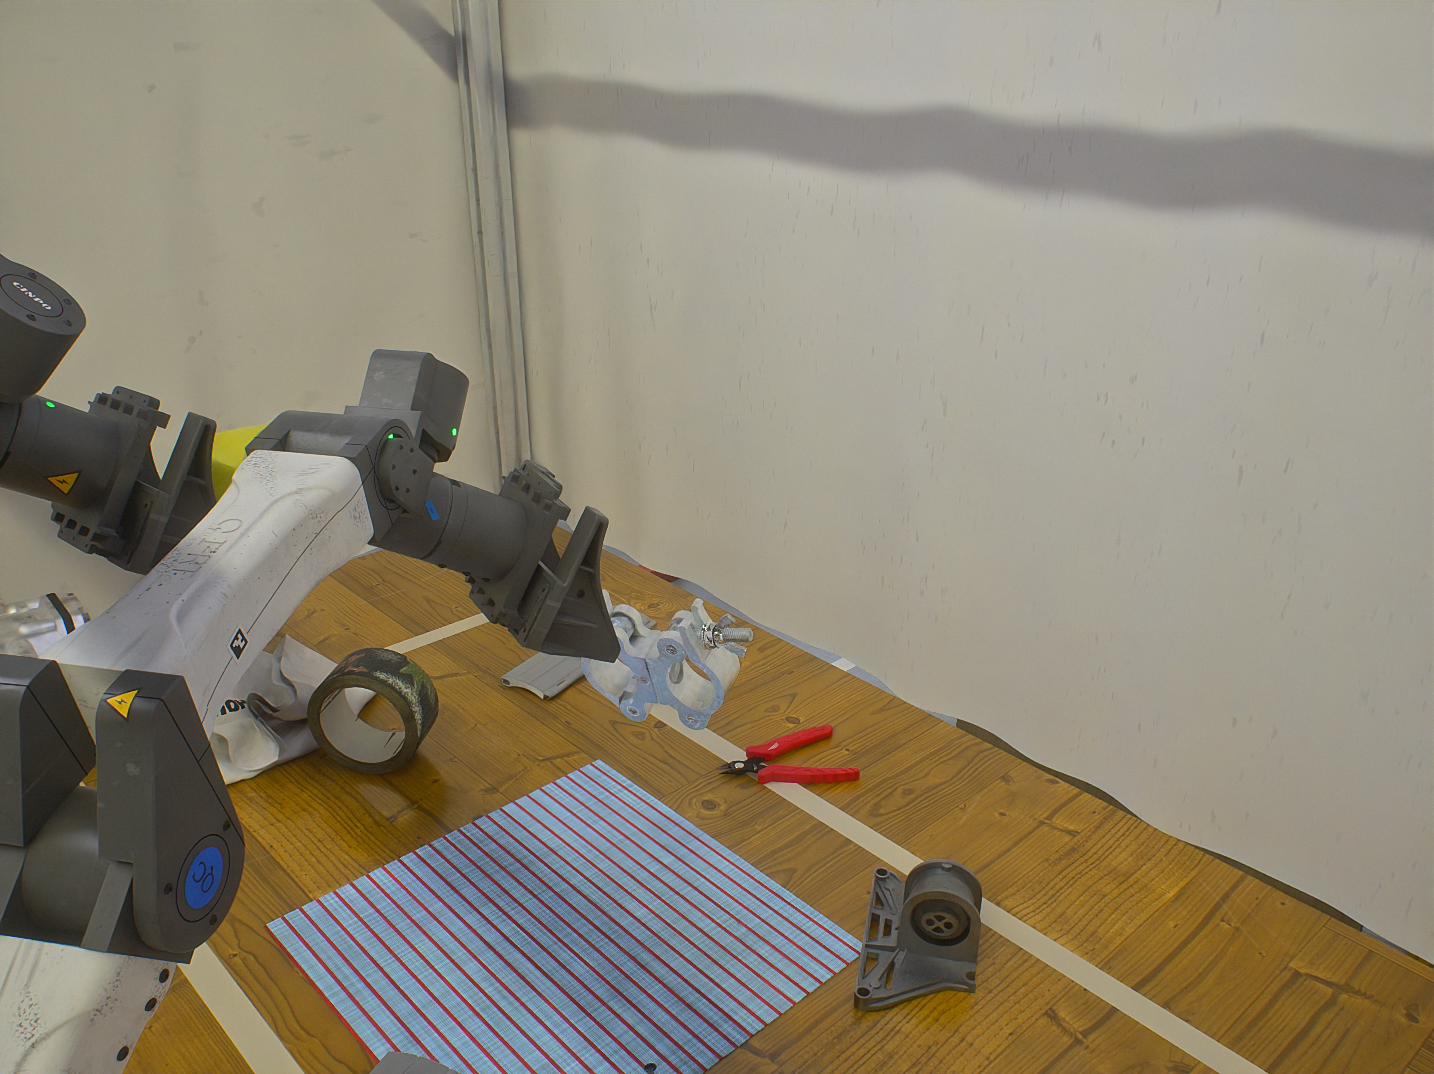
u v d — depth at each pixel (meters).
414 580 1.544
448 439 0.780
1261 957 0.951
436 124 1.508
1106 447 1.035
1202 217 0.919
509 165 1.537
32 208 1.244
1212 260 0.919
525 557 0.796
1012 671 1.183
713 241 1.321
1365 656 0.924
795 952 0.951
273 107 1.366
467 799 1.130
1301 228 0.864
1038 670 1.152
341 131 1.430
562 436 1.650
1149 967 0.940
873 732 1.231
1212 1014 0.898
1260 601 0.967
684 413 1.452
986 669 1.211
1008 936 0.969
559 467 1.689
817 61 1.147
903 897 0.997
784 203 1.225
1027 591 1.139
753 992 0.913
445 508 0.769
